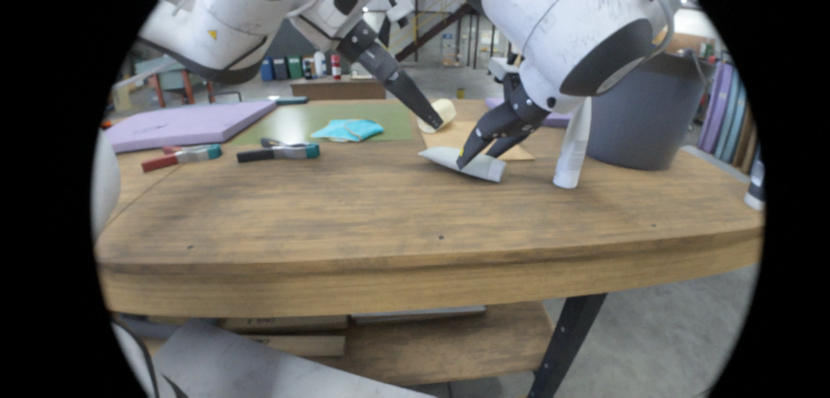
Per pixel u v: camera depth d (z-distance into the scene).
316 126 0.783
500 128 0.385
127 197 0.433
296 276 0.344
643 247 0.368
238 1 0.249
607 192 0.478
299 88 2.299
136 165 0.556
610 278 0.409
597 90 0.236
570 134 0.448
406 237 0.359
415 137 0.713
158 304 0.348
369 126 0.726
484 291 0.391
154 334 0.821
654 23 0.224
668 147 0.538
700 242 0.381
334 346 0.841
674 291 1.459
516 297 0.405
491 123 0.385
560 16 0.201
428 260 0.337
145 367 0.182
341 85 2.327
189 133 0.640
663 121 0.506
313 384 0.374
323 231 0.367
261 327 0.889
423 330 0.943
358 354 0.862
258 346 0.418
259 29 0.288
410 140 0.692
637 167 0.567
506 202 0.441
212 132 0.643
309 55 8.618
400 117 0.880
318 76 2.547
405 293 0.377
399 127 0.783
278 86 7.602
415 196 0.451
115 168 0.179
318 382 0.377
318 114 0.904
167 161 0.542
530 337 0.922
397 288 0.371
